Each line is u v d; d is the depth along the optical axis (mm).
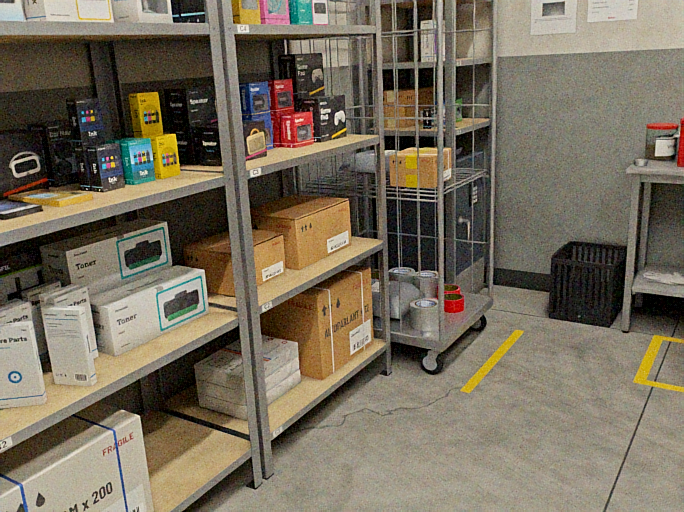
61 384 1552
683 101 2991
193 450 2026
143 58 2111
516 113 3396
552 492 1974
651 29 2983
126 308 1693
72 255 1686
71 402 1466
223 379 2176
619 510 1885
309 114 2293
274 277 2216
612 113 3158
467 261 3433
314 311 2349
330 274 2284
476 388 2595
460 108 3405
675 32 2937
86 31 1389
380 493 2008
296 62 2334
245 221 1875
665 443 2184
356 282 2531
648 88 3050
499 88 3409
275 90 2243
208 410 2252
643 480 2008
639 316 3189
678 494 1940
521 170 3460
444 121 3262
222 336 2573
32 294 1627
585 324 3130
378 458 2181
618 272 3098
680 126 3023
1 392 1444
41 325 1658
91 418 1677
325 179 3047
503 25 3316
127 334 1705
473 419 2380
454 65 2940
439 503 1951
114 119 2001
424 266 3322
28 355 1429
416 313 2723
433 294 3079
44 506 1478
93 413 1701
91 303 1683
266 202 2707
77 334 1501
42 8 1415
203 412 2241
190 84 2289
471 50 3434
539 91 3308
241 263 1881
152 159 1752
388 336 2698
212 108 2028
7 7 1351
